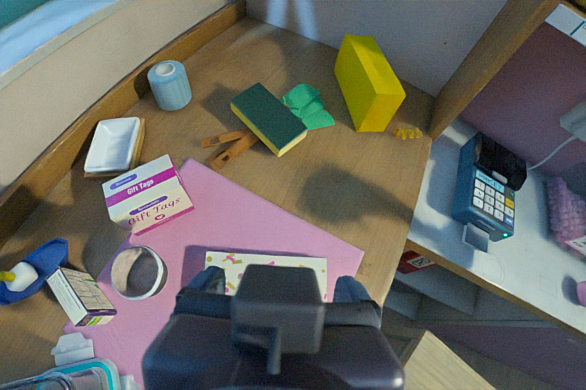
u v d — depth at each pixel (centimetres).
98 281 34.2
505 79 48.8
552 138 52.1
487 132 61.9
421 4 47.1
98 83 42.5
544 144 54.5
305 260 37.3
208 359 7.4
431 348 48.9
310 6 59.8
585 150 48.9
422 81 62.2
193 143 47.5
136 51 46.9
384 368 7.5
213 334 8.7
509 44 32.4
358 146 51.8
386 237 43.8
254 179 45.7
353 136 52.8
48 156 36.1
